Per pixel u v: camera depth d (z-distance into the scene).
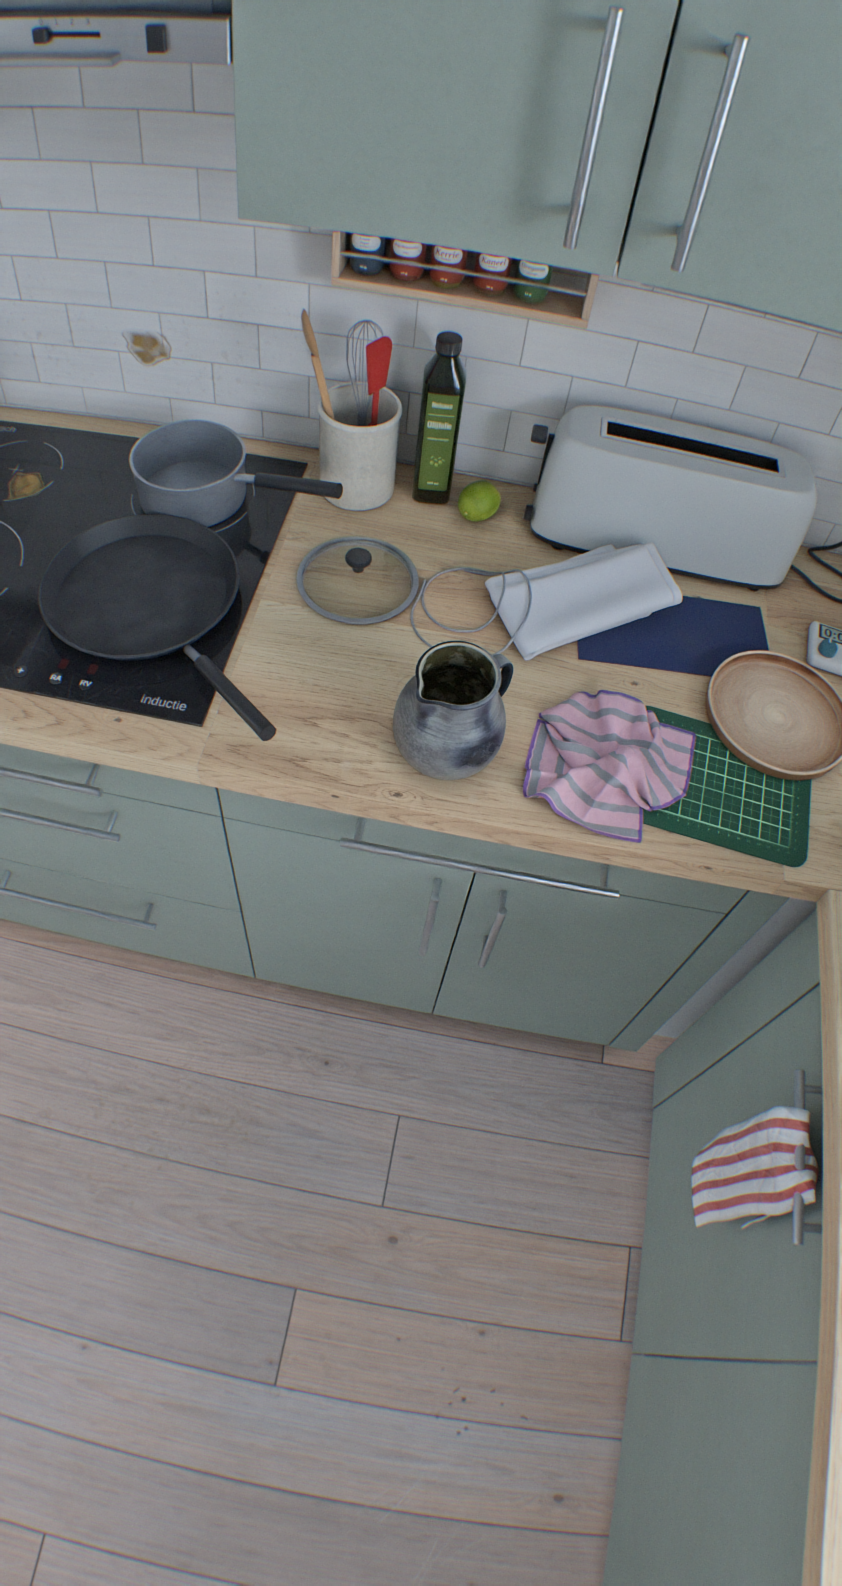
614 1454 1.395
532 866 1.188
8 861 1.498
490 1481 1.359
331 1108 1.719
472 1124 1.725
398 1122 1.717
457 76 0.637
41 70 0.942
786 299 0.743
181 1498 1.297
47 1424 1.338
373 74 0.645
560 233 0.736
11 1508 1.248
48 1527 1.239
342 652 1.164
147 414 1.385
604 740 1.115
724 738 1.120
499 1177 1.671
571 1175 1.683
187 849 1.325
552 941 1.369
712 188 0.676
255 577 1.217
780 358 1.128
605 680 1.178
